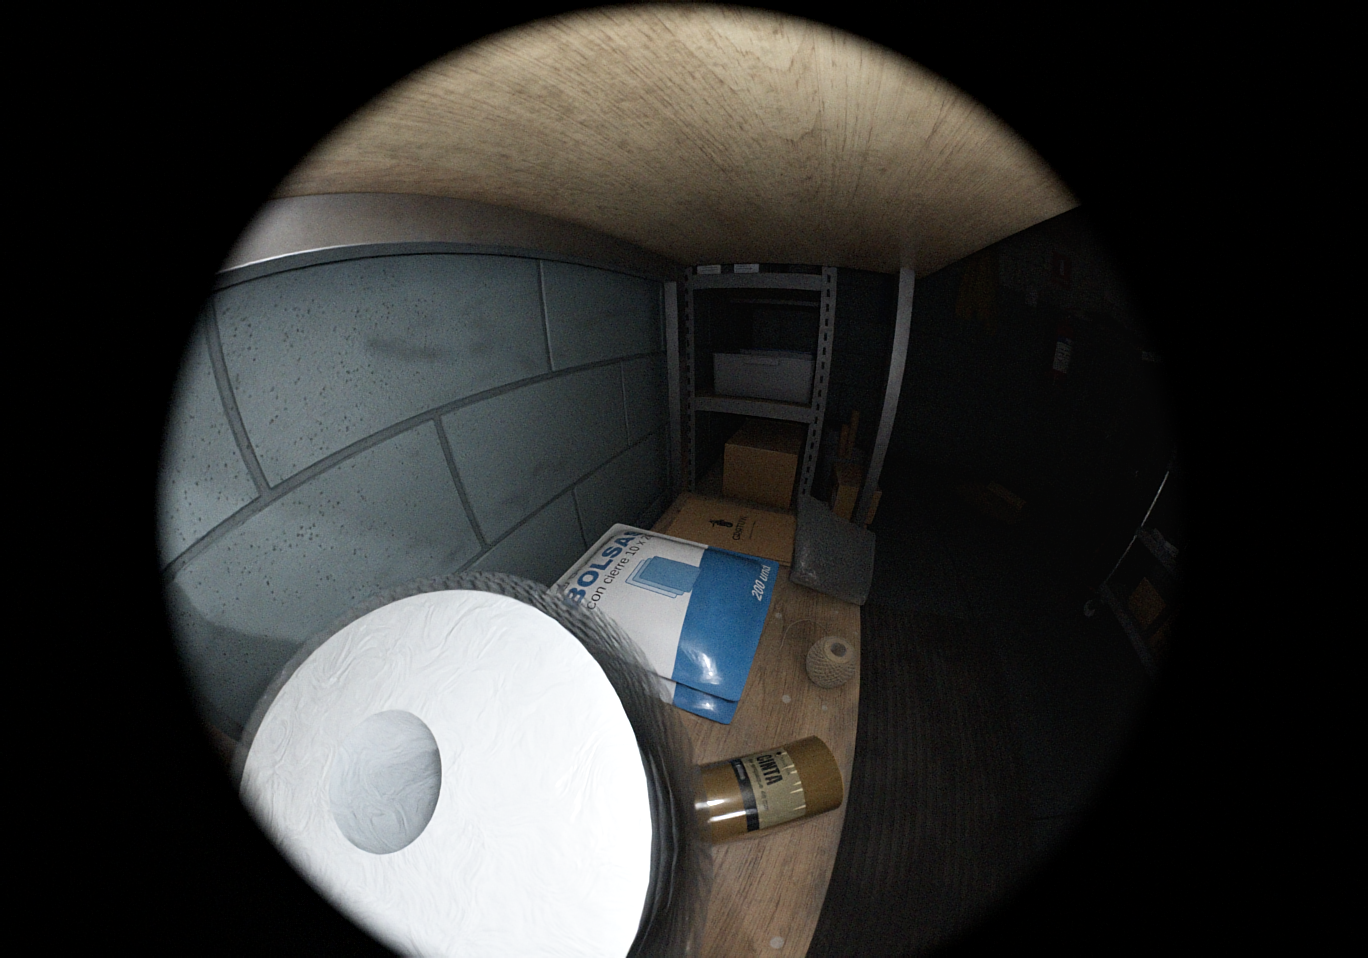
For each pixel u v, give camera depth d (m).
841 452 1.140
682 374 0.714
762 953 0.110
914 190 0.139
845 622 0.475
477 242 0.198
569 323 0.431
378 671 0.112
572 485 0.547
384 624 0.139
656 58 0.051
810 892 0.160
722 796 0.212
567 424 0.494
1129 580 0.398
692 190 0.225
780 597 0.538
